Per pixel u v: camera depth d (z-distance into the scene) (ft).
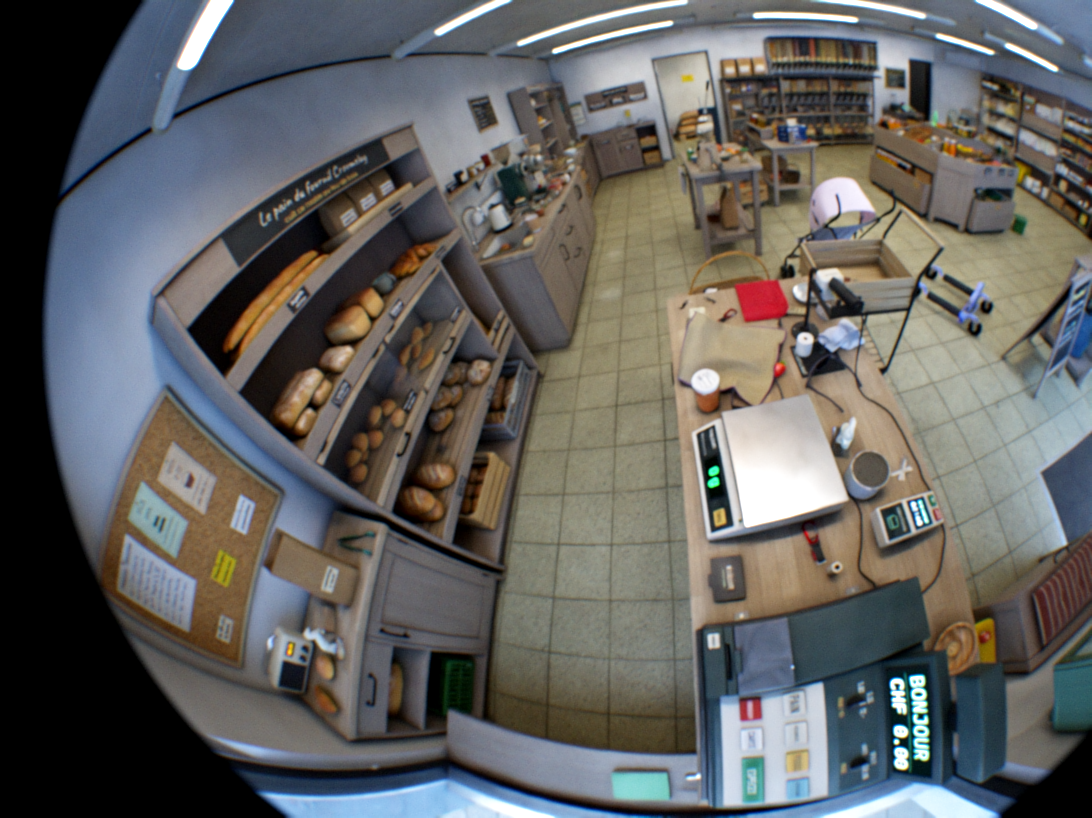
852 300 2.205
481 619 3.745
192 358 1.125
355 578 2.215
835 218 5.420
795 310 3.716
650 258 11.333
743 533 2.156
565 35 10.136
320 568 1.849
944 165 7.982
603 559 4.830
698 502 2.502
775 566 1.973
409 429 3.754
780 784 0.547
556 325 8.336
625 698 3.016
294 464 2.252
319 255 3.099
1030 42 3.616
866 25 12.269
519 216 8.985
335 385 2.905
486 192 8.814
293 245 2.951
